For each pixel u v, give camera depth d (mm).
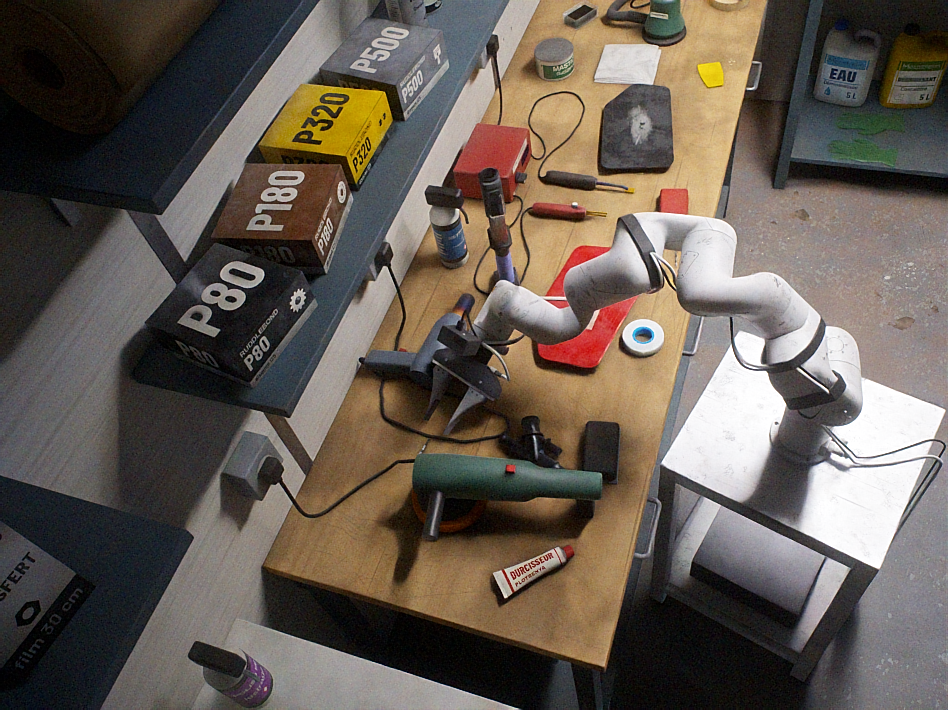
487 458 1449
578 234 1899
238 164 1241
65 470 1024
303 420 1577
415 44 1332
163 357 1108
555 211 1920
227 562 1415
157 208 748
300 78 1355
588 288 1362
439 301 1838
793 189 3110
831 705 2070
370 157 1264
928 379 2566
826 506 1550
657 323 1721
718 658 2172
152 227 1089
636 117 2074
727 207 3103
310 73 1380
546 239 1903
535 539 1479
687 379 2686
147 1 757
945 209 2953
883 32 3043
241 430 1381
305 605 1732
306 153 1215
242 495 1403
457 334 1501
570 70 2234
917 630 2145
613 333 1693
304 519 1566
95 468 1073
